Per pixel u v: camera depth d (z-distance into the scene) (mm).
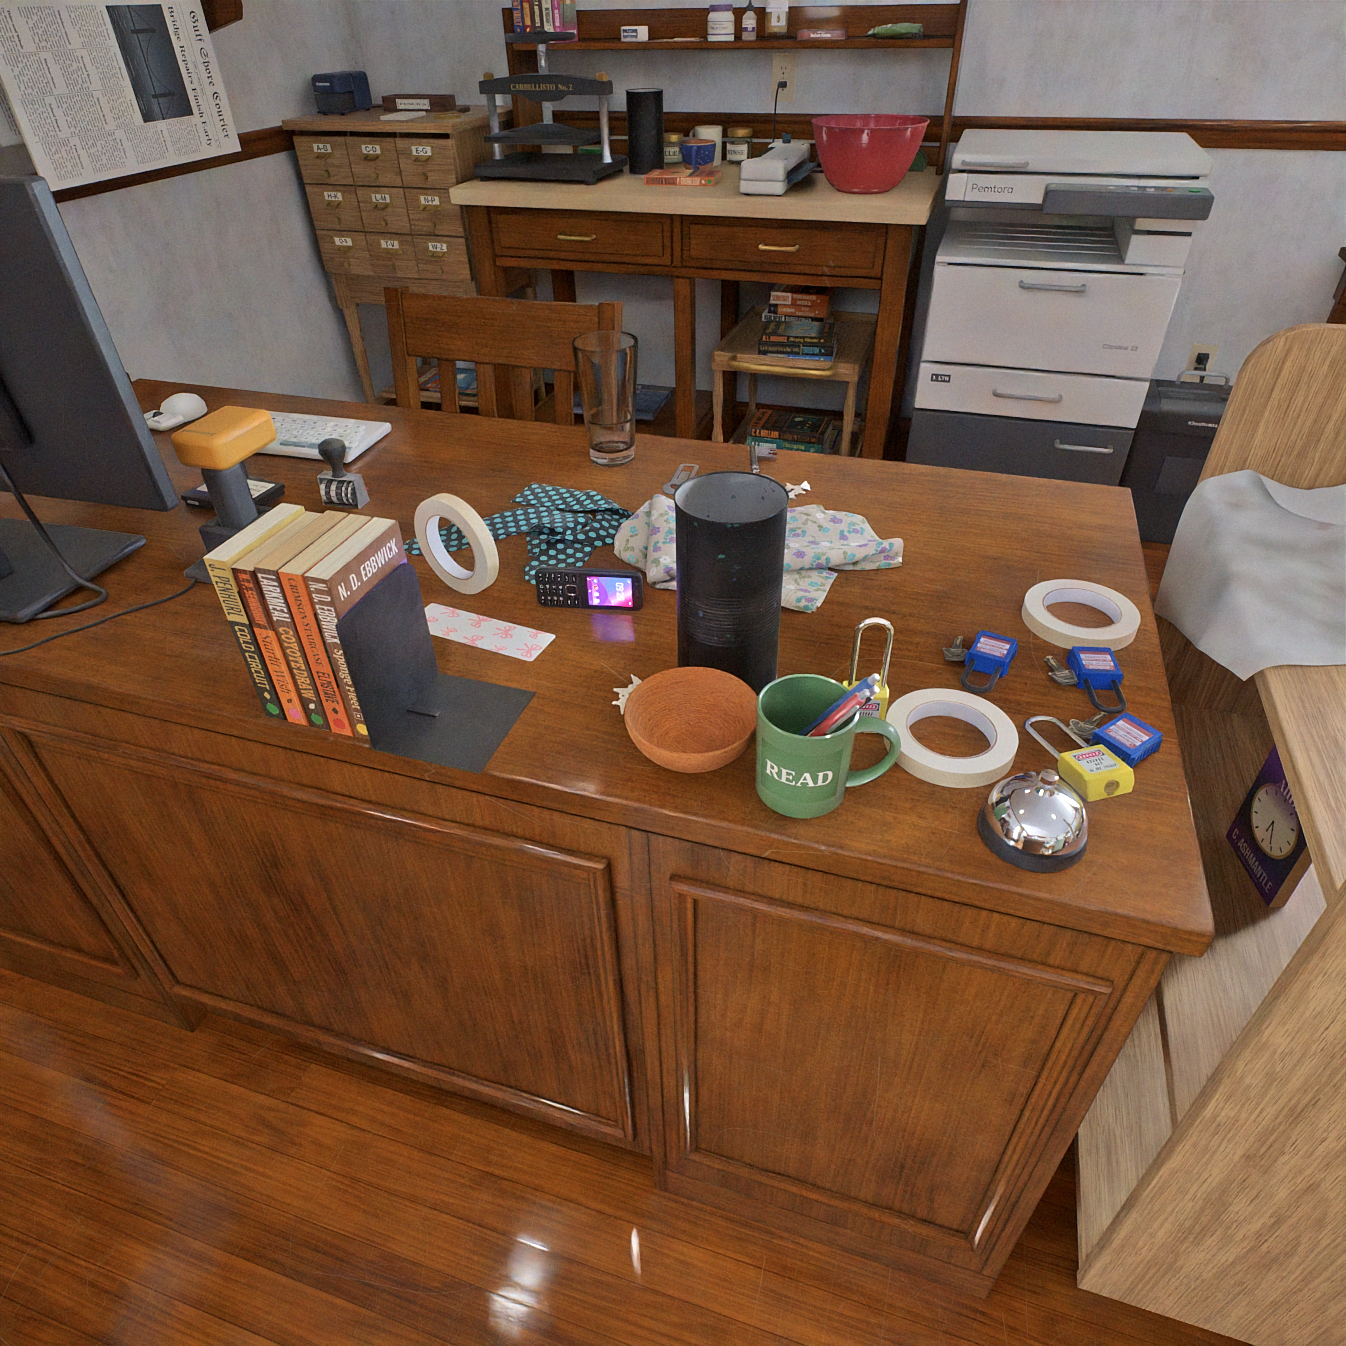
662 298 3009
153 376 2312
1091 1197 1097
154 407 1517
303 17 2585
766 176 2160
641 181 2403
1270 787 1020
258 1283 1140
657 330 3080
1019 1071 814
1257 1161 796
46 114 1693
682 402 2579
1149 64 2272
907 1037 836
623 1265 1149
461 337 1498
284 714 850
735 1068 967
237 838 1004
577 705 863
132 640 965
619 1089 1056
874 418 2424
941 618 970
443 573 1032
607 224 2342
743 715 801
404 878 944
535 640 950
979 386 2307
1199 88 2270
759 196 2200
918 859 704
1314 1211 814
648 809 755
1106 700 855
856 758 797
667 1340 1084
